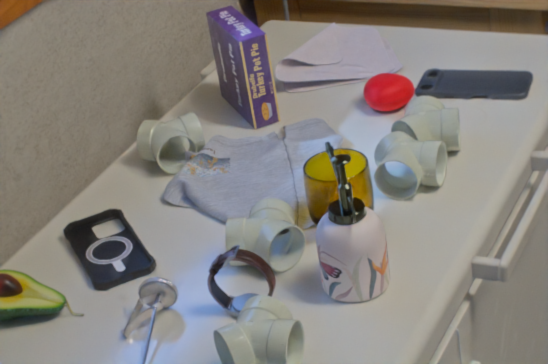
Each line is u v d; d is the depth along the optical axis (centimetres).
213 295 128.9
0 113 156.1
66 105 168.7
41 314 132.8
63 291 138.5
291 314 122.2
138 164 162.9
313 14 205.3
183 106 176.6
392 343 121.1
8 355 129.1
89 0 170.8
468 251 133.9
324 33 181.8
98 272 140.4
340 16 203.0
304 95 173.7
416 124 149.8
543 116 158.2
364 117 164.9
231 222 135.4
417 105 153.9
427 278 130.0
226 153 160.8
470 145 153.8
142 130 160.0
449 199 143.3
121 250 143.7
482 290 140.1
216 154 159.8
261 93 164.4
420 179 143.3
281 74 175.5
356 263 125.2
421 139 149.4
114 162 164.8
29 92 161.0
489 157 150.4
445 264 131.7
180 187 152.2
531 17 187.2
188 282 136.3
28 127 161.6
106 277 139.3
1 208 158.4
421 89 167.2
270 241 132.2
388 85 162.9
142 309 133.0
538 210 141.7
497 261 132.5
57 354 128.0
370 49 181.7
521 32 189.4
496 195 142.8
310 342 123.3
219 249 141.3
